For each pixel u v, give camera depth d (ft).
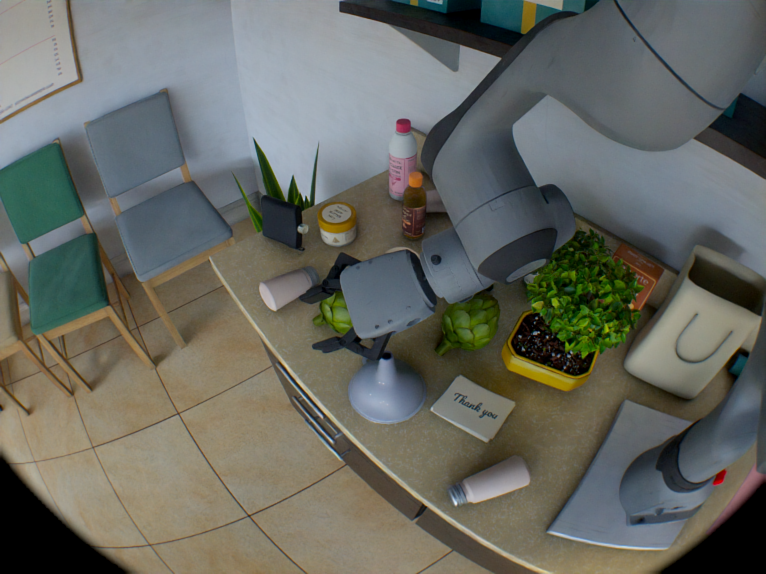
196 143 6.217
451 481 1.404
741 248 1.620
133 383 4.190
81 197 4.958
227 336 5.222
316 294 1.755
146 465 3.103
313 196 3.992
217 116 6.309
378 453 1.551
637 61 0.623
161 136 5.187
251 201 7.391
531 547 0.992
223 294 5.892
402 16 2.027
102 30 4.349
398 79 3.450
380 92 3.695
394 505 2.895
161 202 5.252
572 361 1.742
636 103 0.661
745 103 1.311
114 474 2.742
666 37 0.554
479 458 1.505
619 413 1.548
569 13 0.911
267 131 6.086
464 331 1.918
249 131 6.738
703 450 0.746
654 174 2.026
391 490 2.461
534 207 1.229
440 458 1.521
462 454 1.533
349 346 1.612
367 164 4.282
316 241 2.821
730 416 0.721
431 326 2.230
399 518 3.066
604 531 0.925
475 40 1.750
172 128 5.294
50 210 4.027
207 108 6.122
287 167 5.961
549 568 0.834
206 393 4.349
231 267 2.568
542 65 0.913
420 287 1.548
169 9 4.987
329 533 2.830
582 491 1.194
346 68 3.955
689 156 1.808
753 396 0.677
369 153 4.181
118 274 5.812
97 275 3.955
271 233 2.754
